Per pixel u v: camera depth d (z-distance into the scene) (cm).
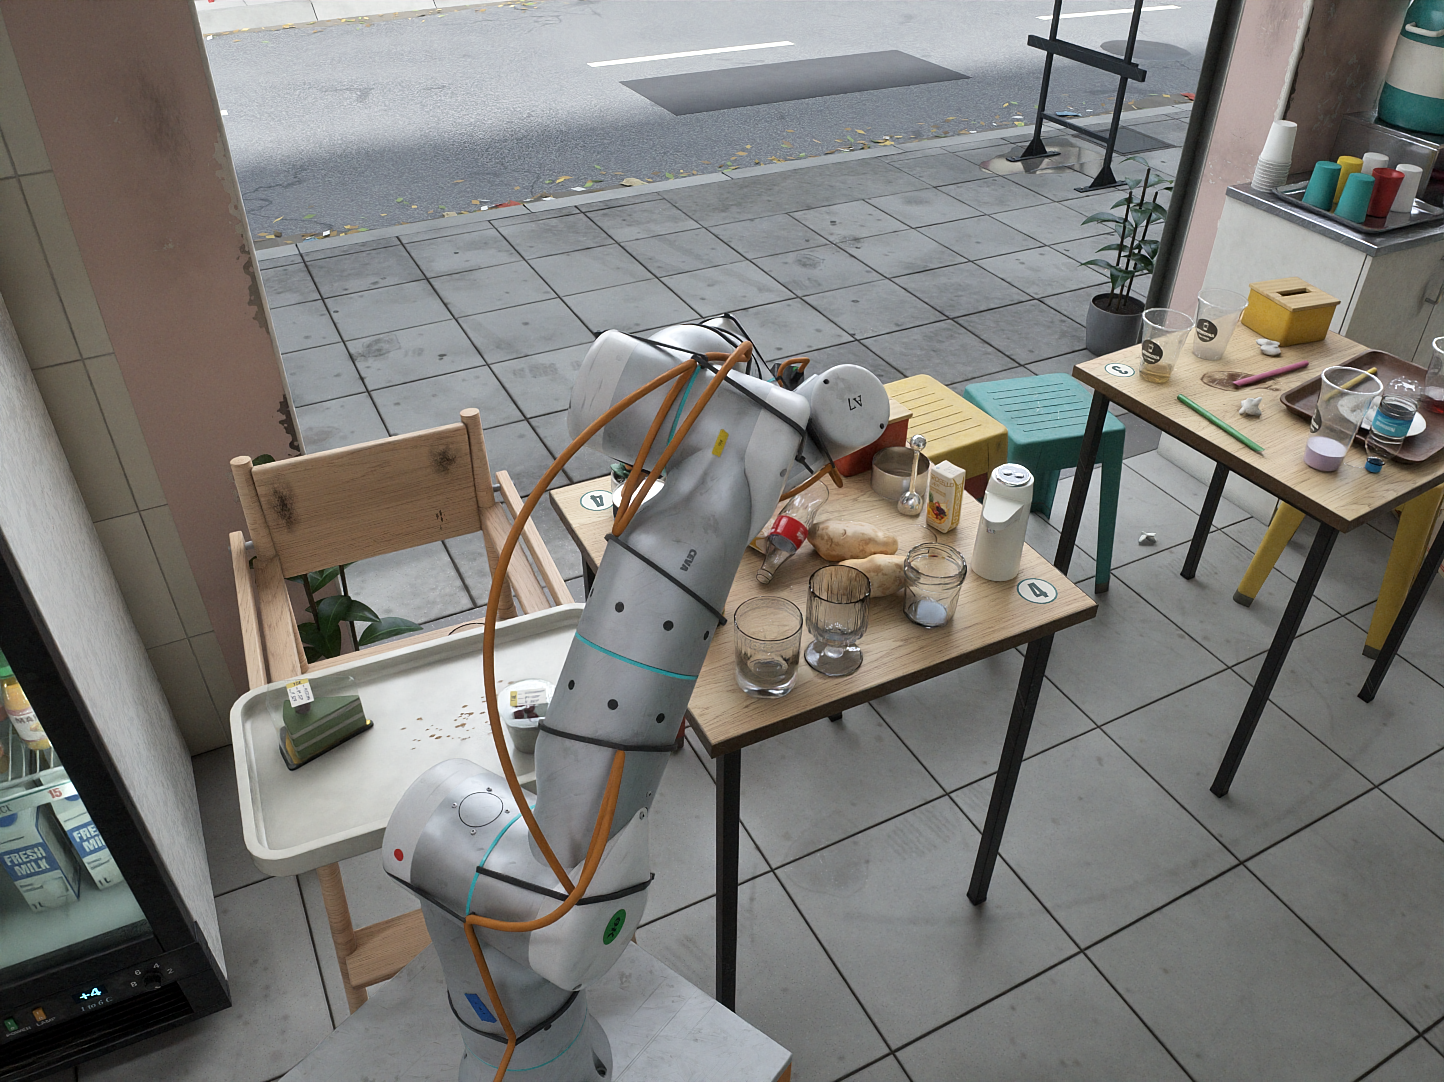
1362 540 284.5
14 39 143.4
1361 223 249.8
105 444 179.5
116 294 167.6
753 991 181.3
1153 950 187.3
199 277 172.2
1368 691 234.5
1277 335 215.5
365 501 156.0
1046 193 500.3
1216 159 288.7
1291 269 261.1
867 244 447.0
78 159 155.1
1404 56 257.7
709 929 190.9
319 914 192.4
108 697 151.0
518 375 354.5
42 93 148.4
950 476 158.2
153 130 157.7
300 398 342.2
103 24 147.4
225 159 164.4
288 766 120.2
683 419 83.3
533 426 328.9
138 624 200.1
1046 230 462.3
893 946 188.3
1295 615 185.9
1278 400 198.3
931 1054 172.5
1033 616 149.0
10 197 153.5
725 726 132.3
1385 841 205.6
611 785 79.1
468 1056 103.5
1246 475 182.0
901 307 397.9
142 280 168.4
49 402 171.6
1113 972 184.0
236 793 214.3
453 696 129.9
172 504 190.7
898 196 494.2
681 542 81.4
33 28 143.7
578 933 79.8
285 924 190.5
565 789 81.9
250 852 109.2
